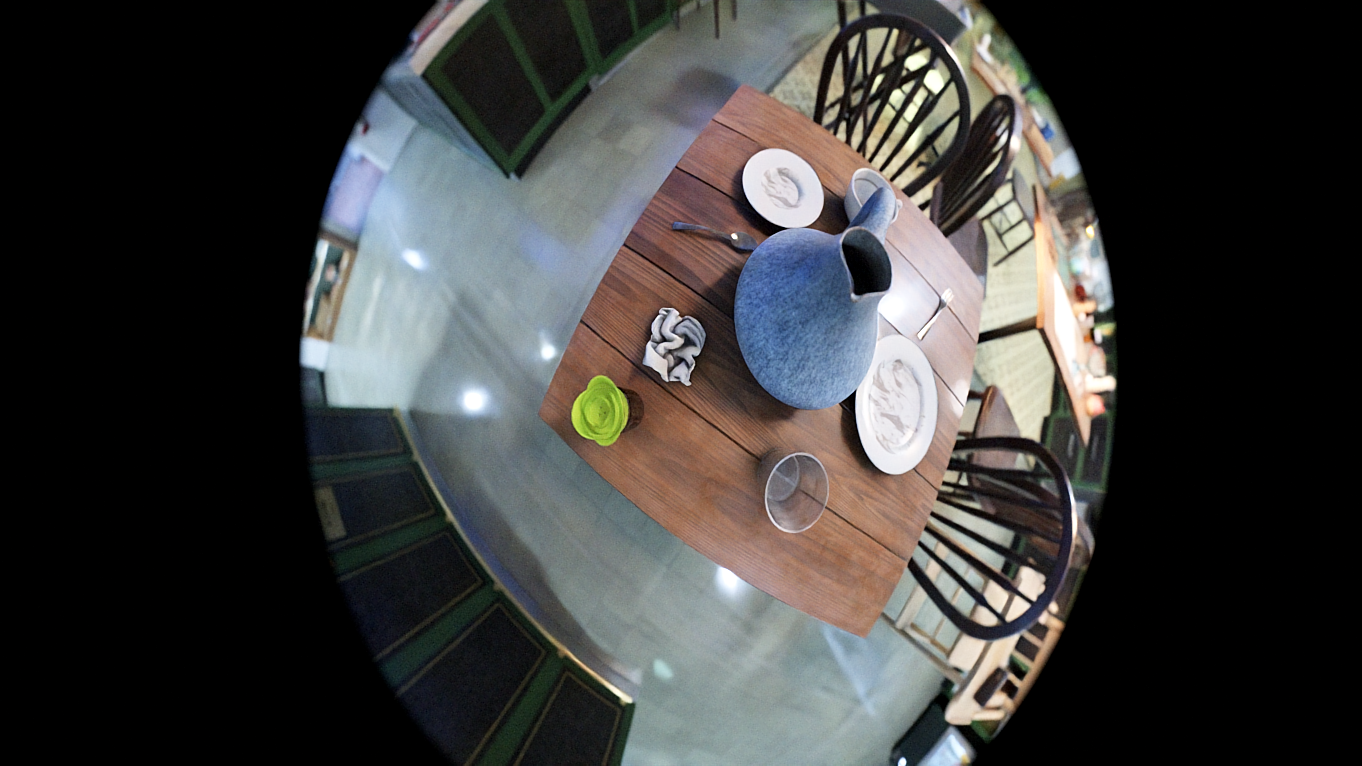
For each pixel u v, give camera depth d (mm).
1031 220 725
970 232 698
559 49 849
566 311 1130
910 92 390
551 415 349
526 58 734
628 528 1056
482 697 446
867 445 327
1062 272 374
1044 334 371
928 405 333
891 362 346
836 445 345
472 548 900
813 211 354
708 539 336
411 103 746
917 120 432
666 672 992
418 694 262
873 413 342
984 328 1127
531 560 1036
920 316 360
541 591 1023
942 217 681
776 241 267
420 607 489
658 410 350
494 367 1111
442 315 1138
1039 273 397
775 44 1294
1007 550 311
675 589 1034
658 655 1002
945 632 974
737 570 332
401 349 1124
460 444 1078
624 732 708
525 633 821
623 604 1025
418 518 744
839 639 1001
